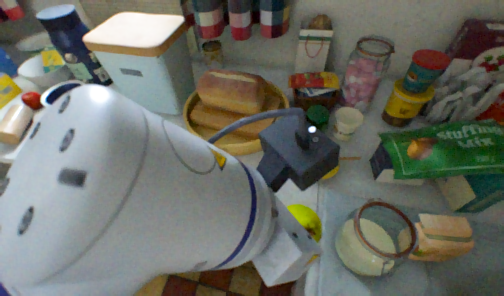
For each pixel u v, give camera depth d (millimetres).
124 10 905
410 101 619
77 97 110
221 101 686
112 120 99
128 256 107
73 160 87
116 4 890
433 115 671
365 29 769
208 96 681
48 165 97
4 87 870
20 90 923
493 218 522
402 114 658
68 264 90
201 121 719
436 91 651
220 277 1161
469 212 530
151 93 730
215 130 727
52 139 107
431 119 692
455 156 450
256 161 655
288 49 885
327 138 208
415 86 601
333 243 489
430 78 573
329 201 549
